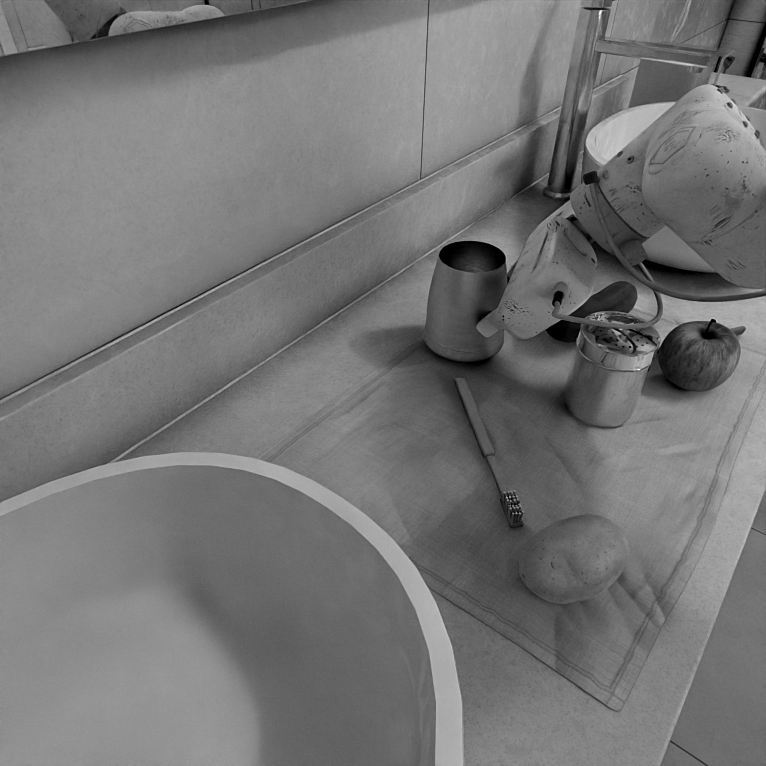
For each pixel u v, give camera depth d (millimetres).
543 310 511
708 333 604
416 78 710
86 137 436
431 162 807
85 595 396
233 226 579
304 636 393
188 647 396
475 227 919
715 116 411
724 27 1725
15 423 459
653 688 398
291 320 673
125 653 393
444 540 485
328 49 584
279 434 578
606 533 430
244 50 511
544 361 664
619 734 377
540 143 1005
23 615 376
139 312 534
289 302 658
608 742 373
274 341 664
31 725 360
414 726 303
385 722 341
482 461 551
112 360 506
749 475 540
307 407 607
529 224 927
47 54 395
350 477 536
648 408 606
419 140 765
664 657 414
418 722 296
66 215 448
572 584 415
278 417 596
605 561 417
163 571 412
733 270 445
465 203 883
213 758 349
